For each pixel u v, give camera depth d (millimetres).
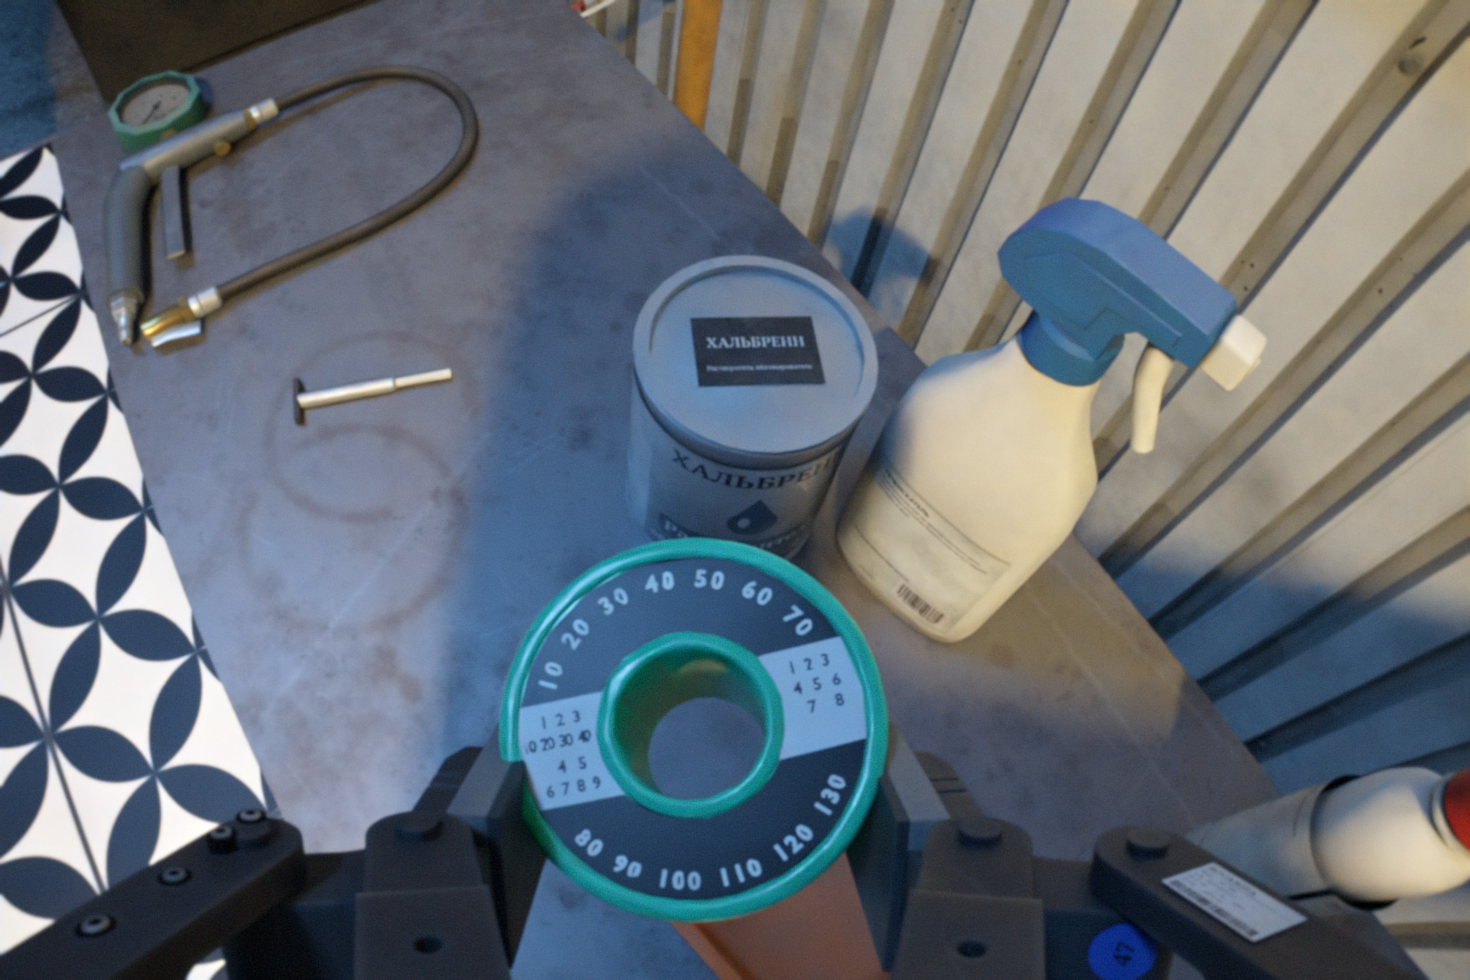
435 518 461
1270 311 731
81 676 390
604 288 549
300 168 576
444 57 649
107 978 61
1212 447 867
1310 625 853
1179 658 1034
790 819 114
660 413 362
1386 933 399
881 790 113
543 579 453
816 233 1302
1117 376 934
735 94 1274
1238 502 860
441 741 406
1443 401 628
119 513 436
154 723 386
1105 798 427
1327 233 645
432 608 437
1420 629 714
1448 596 676
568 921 373
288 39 650
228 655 410
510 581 450
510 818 107
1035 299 294
